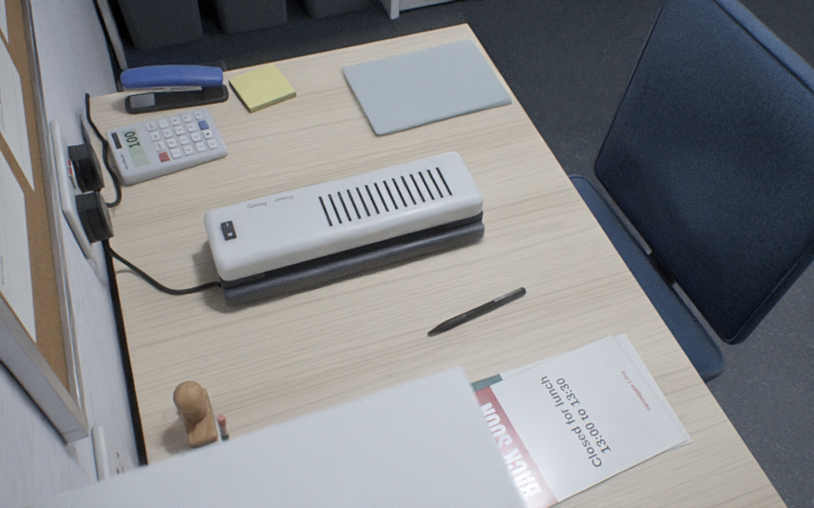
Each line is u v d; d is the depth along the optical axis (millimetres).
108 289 963
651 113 1234
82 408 568
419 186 954
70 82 1158
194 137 1070
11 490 425
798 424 1668
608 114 2240
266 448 274
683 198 1211
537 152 1104
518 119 1144
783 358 1766
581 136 2180
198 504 262
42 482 484
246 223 907
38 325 535
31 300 533
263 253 884
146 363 874
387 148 1097
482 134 1122
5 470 424
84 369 696
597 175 1431
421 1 2473
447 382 293
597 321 934
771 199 1055
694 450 838
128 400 884
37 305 548
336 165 1072
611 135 1351
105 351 824
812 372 1747
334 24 2441
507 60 2370
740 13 1044
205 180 1045
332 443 277
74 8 1543
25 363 474
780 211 1044
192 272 952
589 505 797
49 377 500
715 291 1205
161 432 825
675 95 1171
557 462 820
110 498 262
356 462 273
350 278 957
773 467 1606
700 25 1096
